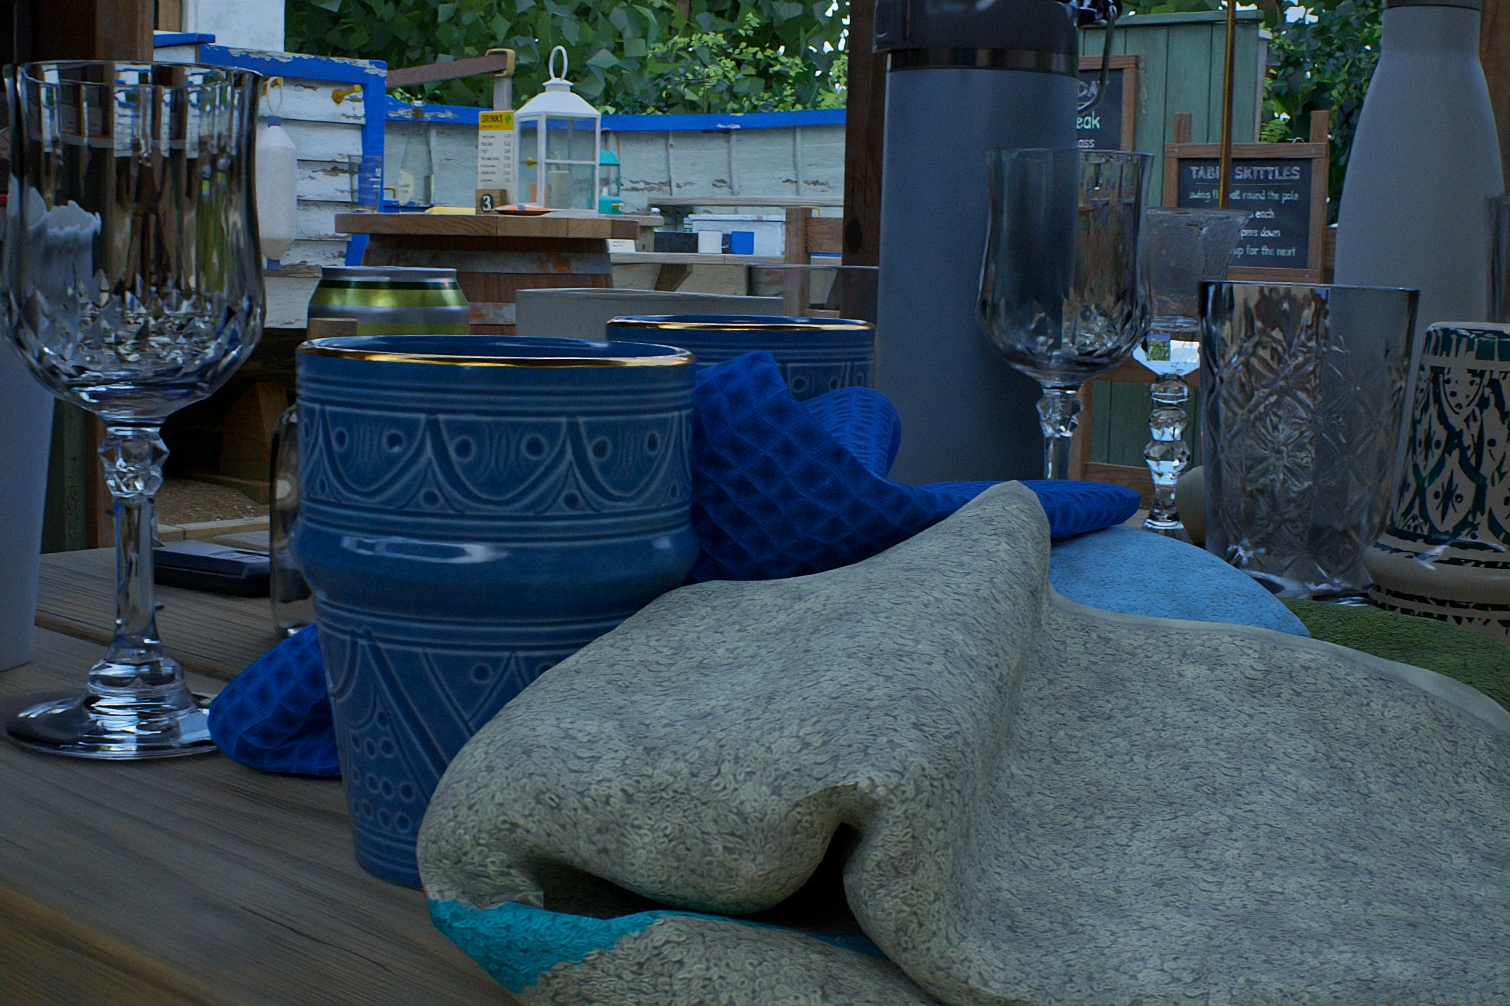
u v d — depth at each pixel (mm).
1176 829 363
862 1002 307
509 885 316
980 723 337
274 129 5536
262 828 442
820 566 450
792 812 309
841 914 362
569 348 449
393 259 4084
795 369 578
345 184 5843
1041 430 845
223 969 355
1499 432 615
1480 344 617
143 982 363
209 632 662
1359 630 513
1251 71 4635
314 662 469
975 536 408
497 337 451
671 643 367
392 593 383
